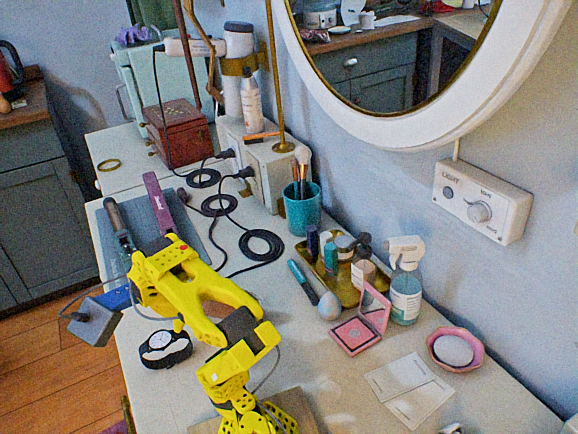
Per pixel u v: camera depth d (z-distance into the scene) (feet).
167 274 1.495
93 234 3.292
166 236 1.642
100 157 4.448
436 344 2.132
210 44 2.565
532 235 1.743
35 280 5.894
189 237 3.121
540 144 1.577
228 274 2.769
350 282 2.588
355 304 2.394
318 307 2.359
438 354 2.086
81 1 5.919
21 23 5.728
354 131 1.931
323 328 2.335
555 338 1.812
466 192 1.834
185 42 2.730
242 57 3.273
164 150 3.930
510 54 1.131
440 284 2.406
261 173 3.163
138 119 4.504
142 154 4.412
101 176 4.088
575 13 1.326
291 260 2.750
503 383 1.975
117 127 5.109
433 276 2.440
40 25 5.833
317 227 3.011
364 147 2.633
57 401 4.963
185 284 1.461
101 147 4.660
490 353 2.220
